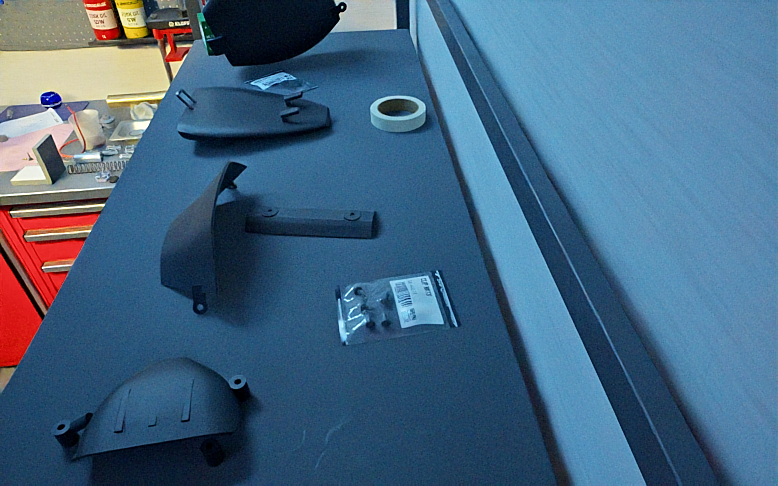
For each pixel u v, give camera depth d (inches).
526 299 25.17
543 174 18.58
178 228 28.95
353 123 41.13
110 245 30.30
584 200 17.69
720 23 10.42
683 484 10.23
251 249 29.88
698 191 11.61
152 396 20.73
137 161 37.24
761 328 9.99
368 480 19.79
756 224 9.92
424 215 32.09
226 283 27.83
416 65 49.65
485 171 31.38
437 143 38.65
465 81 27.20
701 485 10.21
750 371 10.37
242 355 24.26
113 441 19.42
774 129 9.28
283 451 20.70
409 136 39.49
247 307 26.52
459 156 39.21
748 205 10.09
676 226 12.56
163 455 20.59
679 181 12.30
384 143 38.74
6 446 21.00
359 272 28.33
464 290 27.22
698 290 11.90
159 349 24.57
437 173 35.62
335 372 23.48
